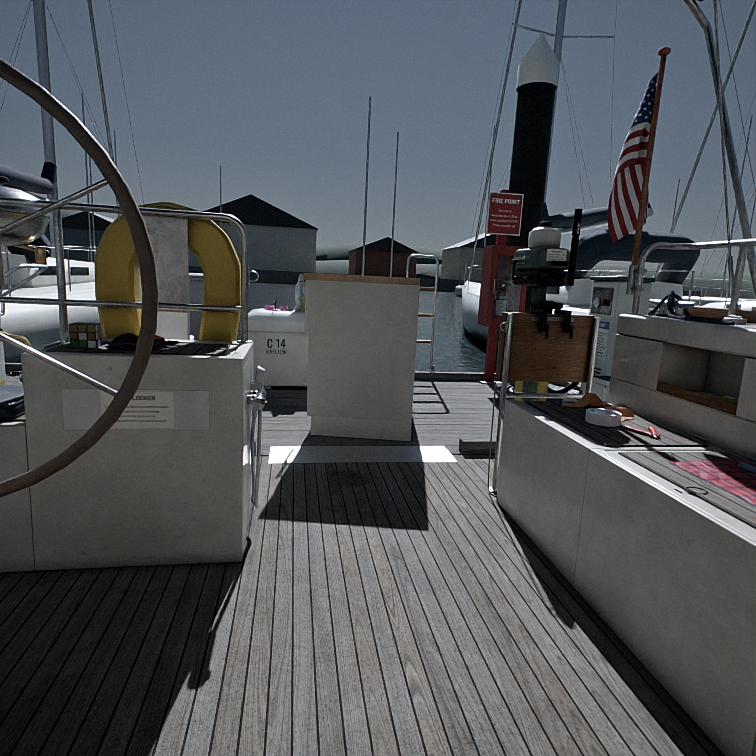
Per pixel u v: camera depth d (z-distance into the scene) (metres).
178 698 1.162
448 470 2.631
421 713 1.151
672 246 2.154
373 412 3.060
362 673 1.257
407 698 1.190
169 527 1.652
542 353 2.343
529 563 1.790
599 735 1.122
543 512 1.861
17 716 1.103
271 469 2.527
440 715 1.149
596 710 1.187
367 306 2.957
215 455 1.634
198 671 1.240
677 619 1.221
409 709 1.160
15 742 1.045
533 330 2.317
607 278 3.697
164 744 1.050
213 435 1.622
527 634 1.427
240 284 1.995
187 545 1.672
